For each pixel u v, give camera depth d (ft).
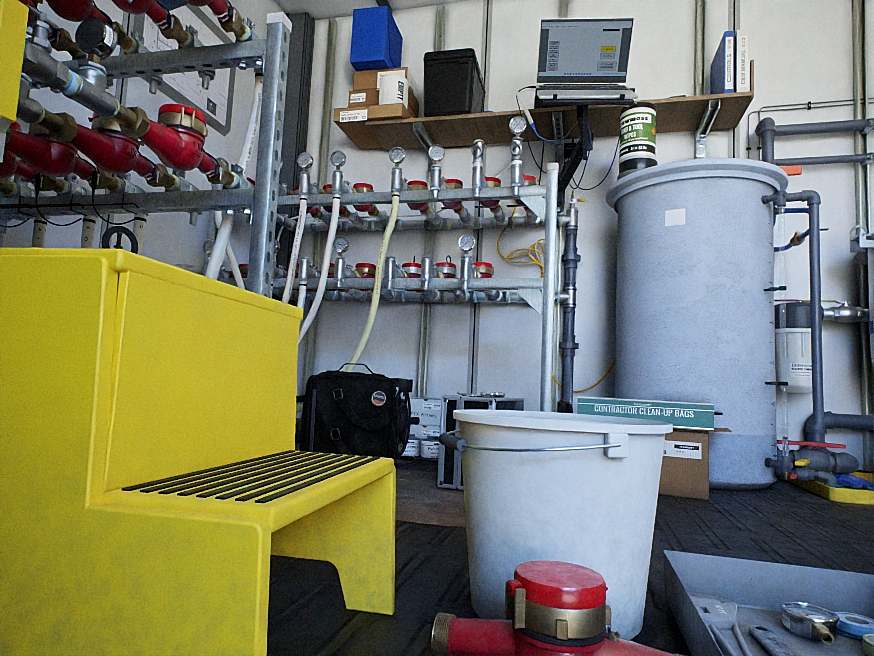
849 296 8.488
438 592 2.890
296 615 2.531
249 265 4.520
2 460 1.635
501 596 2.453
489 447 2.378
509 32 10.300
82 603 1.535
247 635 1.435
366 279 7.962
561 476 2.341
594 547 2.339
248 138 4.957
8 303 1.693
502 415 3.267
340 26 11.194
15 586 1.581
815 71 8.959
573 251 9.269
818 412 6.912
